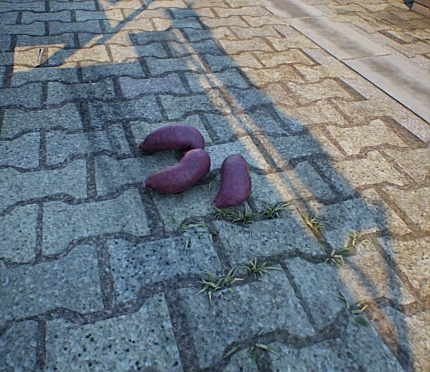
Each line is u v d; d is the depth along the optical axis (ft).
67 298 2.034
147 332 1.928
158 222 2.507
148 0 6.070
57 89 3.705
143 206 2.607
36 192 2.619
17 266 2.164
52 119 3.307
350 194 2.862
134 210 2.564
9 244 2.272
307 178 2.966
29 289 2.057
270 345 1.925
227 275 2.221
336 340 1.972
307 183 2.920
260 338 1.958
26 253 2.233
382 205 2.797
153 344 1.884
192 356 1.860
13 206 2.512
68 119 3.326
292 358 1.883
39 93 3.623
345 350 1.935
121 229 2.428
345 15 6.284
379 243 2.519
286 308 2.092
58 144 3.047
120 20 5.298
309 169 3.055
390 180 3.029
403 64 4.888
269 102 3.847
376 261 2.391
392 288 2.245
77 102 3.552
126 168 2.886
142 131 3.278
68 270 2.166
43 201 2.568
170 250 2.331
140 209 2.576
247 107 3.733
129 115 3.454
